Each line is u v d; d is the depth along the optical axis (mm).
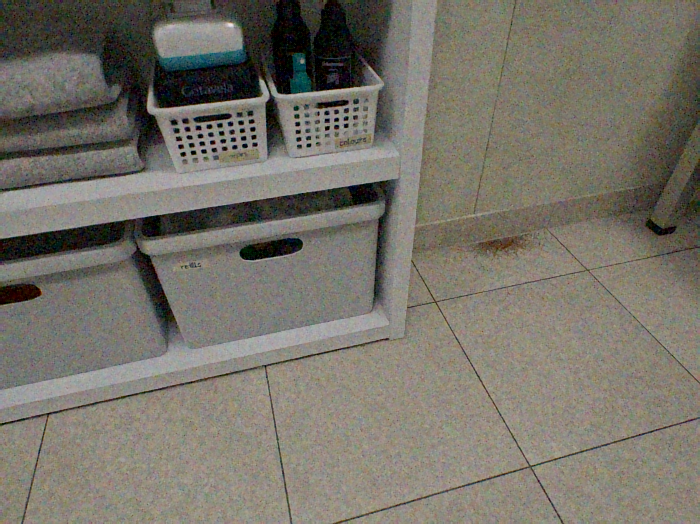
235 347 806
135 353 771
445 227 1037
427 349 855
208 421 751
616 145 1026
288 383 803
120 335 737
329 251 736
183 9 528
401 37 552
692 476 678
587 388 790
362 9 673
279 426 743
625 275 999
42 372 743
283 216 672
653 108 988
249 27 677
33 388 748
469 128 900
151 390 796
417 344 864
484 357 841
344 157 625
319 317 831
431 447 714
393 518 639
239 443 722
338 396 783
